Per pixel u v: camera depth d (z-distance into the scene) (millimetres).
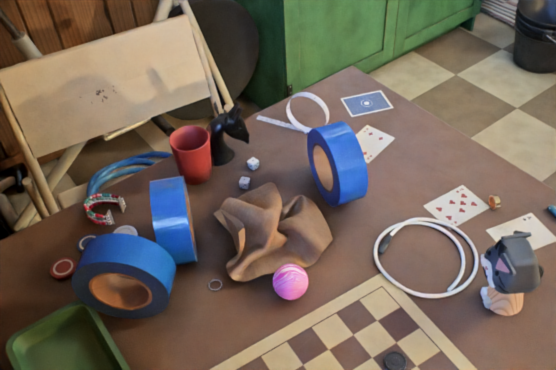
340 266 895
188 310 850
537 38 2343
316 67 2178
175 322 837
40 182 1256
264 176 1043
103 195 992
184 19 1306
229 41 1997
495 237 923
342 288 867
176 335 822
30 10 1853
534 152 2120
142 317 840
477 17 2811
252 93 2366
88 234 953
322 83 1238
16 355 784
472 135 2200
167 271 796
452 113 2298
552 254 896
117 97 1285
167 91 1329
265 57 2149
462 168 1038
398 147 1084
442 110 2314
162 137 2264
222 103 2137
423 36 2481
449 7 2497
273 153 1086
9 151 2074
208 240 943
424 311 833
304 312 840
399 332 808
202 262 911
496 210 964
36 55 1601
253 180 1037
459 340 799
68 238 958
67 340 818
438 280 870
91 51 1238
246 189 1022
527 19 2325
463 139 1093
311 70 2169
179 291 874
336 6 2067
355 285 870
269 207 891
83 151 2223
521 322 815
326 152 917
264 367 778
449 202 980
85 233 964
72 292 881
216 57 1993
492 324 814
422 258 900
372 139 1103
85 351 805
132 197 1019
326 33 2111
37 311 859
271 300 857
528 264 745
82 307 835
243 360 787
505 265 748
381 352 787
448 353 782
